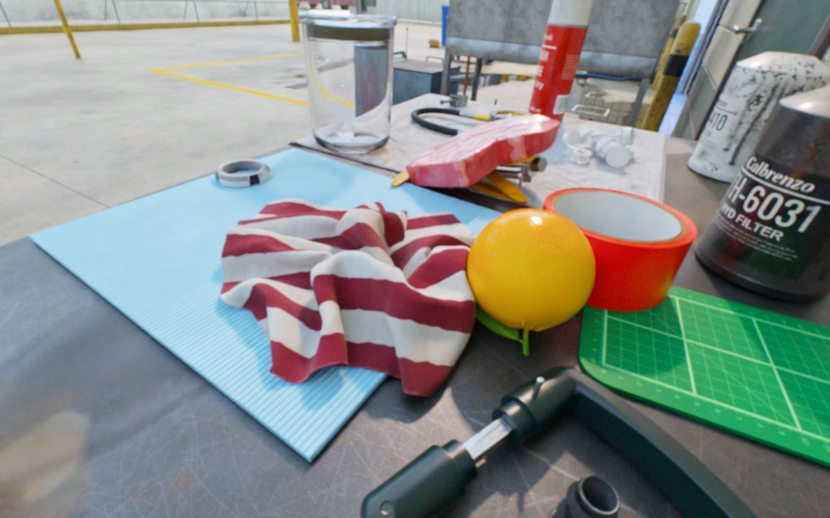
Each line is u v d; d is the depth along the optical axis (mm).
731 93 488
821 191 265
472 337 260
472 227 374
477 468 188
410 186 446
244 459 186
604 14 1985
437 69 2784
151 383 219
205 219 362
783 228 286
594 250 266
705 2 5303
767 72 450
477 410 214
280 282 277
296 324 239
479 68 2624
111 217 357
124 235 333
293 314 243
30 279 288
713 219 343
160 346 241
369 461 188
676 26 5591
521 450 197
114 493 171
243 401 206
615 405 193
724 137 500
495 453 195
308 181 444
